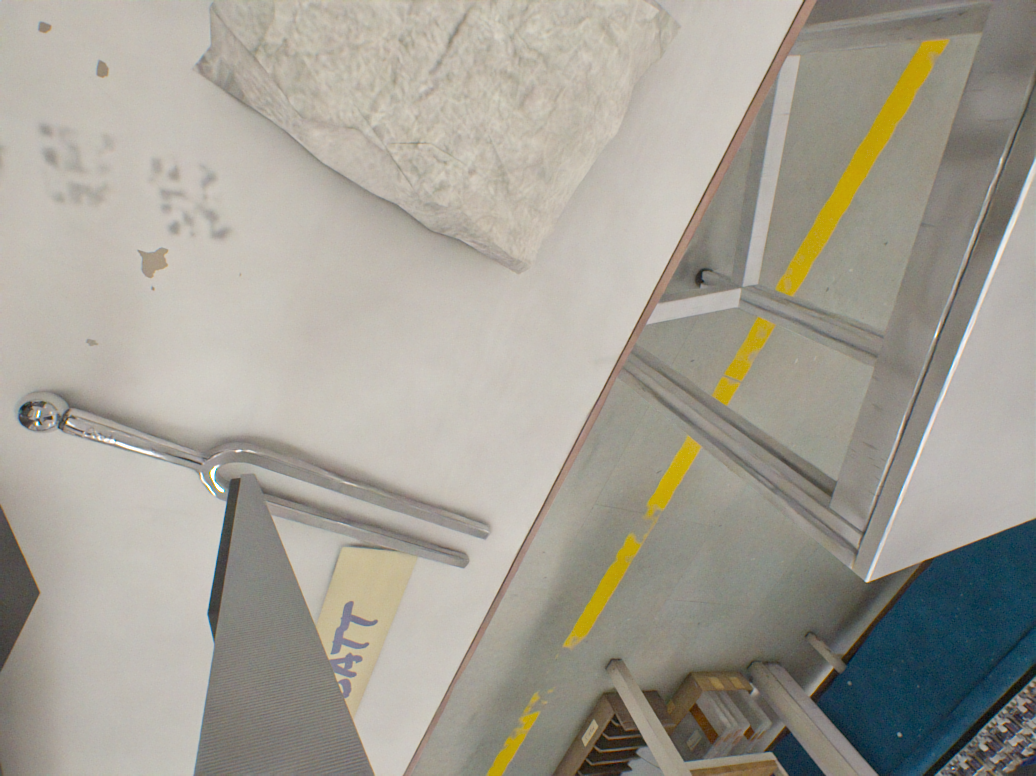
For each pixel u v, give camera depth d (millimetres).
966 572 1680
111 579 139
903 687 1752
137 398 121
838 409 1492
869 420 420
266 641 72
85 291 108
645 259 148
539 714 1704
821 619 2054
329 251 120
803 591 1906
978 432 400
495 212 107
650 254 148
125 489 129
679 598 1664
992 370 368
